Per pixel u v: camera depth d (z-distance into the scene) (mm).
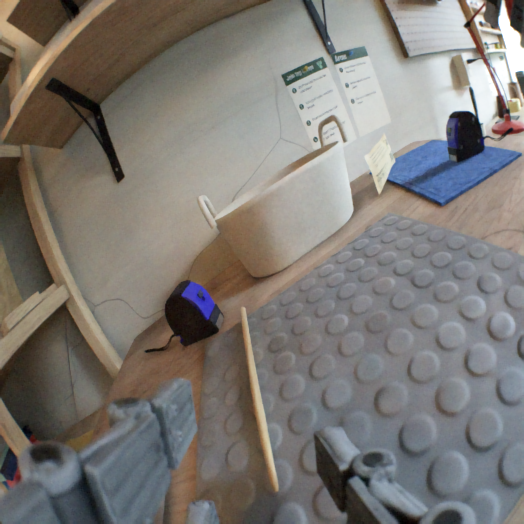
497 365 78
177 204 447
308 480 93
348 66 486
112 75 294
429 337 123
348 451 66
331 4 434
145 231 436
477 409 72
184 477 121
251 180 485
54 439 361
